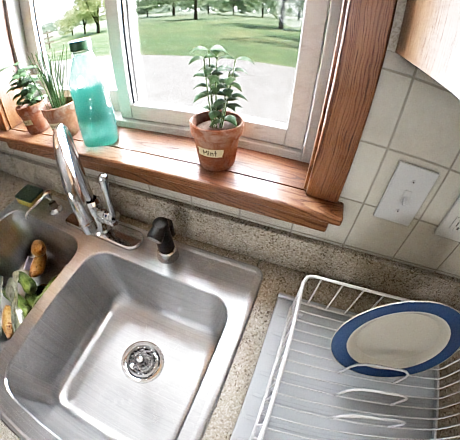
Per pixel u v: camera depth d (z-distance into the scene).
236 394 0.375
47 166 0.658
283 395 0.352
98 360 0.552
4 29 0.466
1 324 0.563
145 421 0.461
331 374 0.394
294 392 0.373
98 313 0.620
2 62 0.513
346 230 0.458
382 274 0.481
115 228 0.611
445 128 0.278
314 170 0.393
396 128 0.309
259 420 0.325
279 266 0.572
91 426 0.423
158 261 0.564
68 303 0.512
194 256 0.579
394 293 0.506
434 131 0.287
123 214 0.657
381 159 0.347
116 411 0.468
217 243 0.594
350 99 0.302
